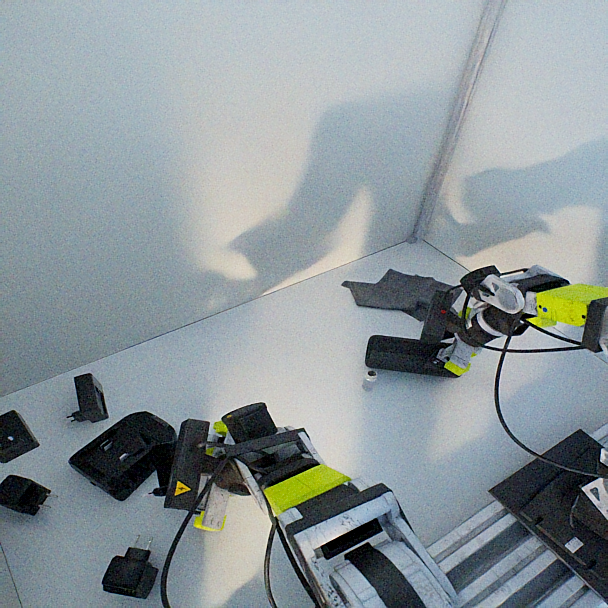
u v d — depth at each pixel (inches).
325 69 26.45
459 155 37.42
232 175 28.77
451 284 42.10
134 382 34.22
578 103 28.32
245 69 23.98
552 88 29.07
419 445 31.39
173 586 25.41
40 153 21.90
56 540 26.83
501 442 31.69
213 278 35.31
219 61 22.97
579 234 32.71
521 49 29.34
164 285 33.12
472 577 25.89
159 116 23.52
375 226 41.37
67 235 25.98
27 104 20.08
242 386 34.21
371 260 44.05
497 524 26.60
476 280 27.96
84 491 28.76
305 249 38.57
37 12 17.89
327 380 34.75
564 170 31.18
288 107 27.10
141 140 23.99
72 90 20.57
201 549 26.70
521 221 35.99
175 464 23.10
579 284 24.50
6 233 24.04
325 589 13.00
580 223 32.23
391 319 39.05
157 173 25.95
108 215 26.37
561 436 32.11
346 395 33.91
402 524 14.22
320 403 33.40
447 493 29.24
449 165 38.77
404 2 25.80
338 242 40.28
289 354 36.31
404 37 27.57
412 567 12.93
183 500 22.00
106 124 22.46
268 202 32.18
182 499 22.00
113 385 34.00
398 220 42.57
